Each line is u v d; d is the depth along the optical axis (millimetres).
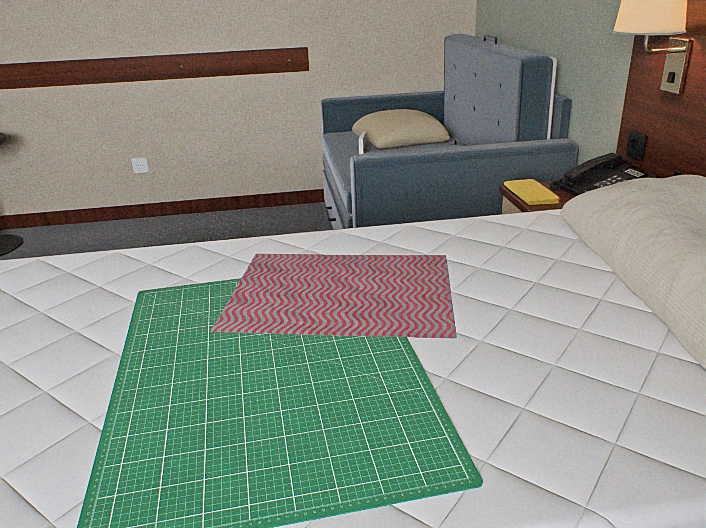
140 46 2955
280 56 3056
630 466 690
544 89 2169
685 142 1596
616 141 1960
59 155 3120
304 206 3385
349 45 3097
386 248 1266
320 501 658
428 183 2136
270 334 972
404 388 832
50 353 950
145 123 3115
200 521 640
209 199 3332
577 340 927
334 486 677
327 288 1105
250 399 823
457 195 2173
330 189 2913
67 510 663
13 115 3005
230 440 751
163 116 3113
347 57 3121
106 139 3120
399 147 2799
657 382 826
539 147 2151
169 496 673
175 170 3242
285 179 3354
